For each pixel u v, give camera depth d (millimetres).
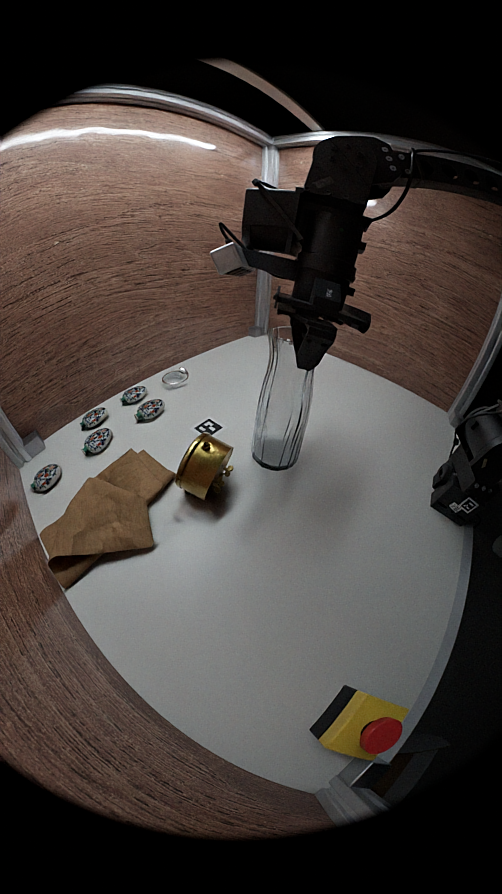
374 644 169
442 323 390
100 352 412
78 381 403
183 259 425
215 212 383
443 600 186
